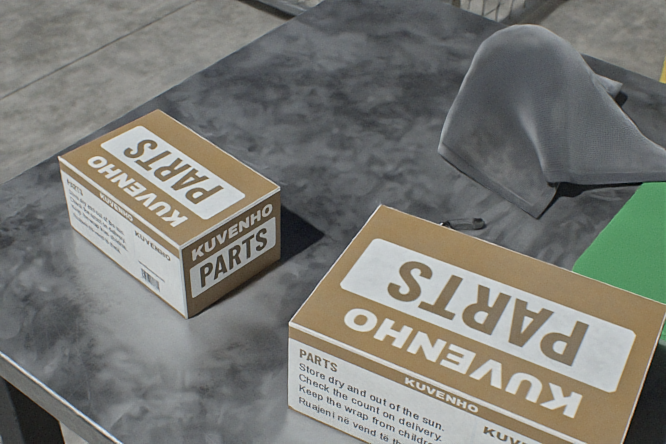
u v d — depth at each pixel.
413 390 0.456
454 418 0.454
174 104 0.744
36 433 0.711
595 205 0.665
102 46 2.285
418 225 0.533
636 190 0.679
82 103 2.092
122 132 0.609
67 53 2.254
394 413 0.474
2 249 0.608
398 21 0.861
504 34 0.687
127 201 0.556
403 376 0.453
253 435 0.503
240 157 0.693
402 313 0.479
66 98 2.105
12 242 0.614
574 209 0.660
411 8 0.881
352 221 0.642
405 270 0.504
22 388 0.545
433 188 0.673
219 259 0.560
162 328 0.560
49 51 2.258
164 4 2.459
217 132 0.717
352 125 0.730
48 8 2.421
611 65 0.814
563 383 0.448
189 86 0.765
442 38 0.840
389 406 0.473
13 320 0.561
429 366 0.453
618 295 0.495
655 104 0.768
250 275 0.594
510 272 0.506
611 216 0.656
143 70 2.207
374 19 0.862
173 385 0.528
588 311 0.485
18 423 0.689
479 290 0.494
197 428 0.506
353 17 0.864
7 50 2.255
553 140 0.653
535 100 0.665
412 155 0.703
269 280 0.595
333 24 0.853
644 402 0.530
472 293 0.492
